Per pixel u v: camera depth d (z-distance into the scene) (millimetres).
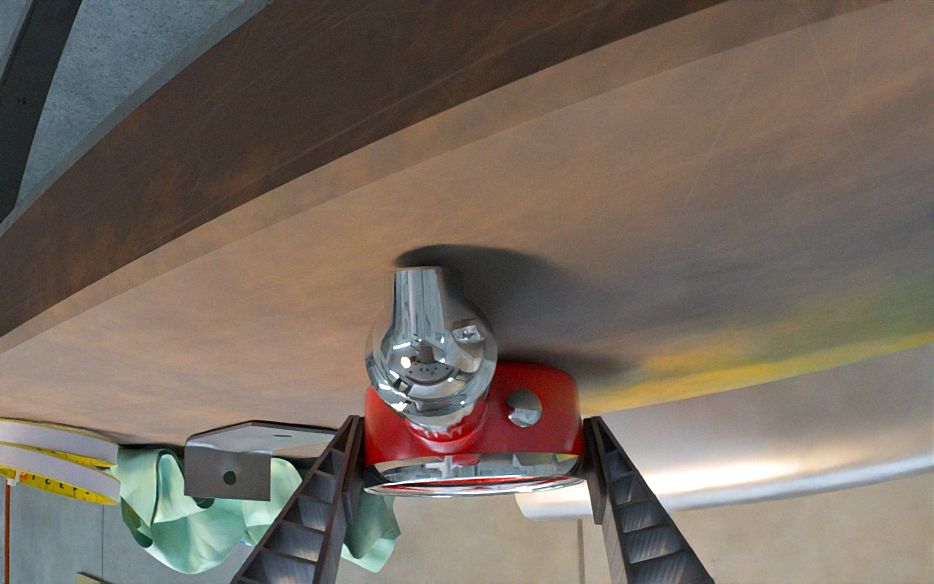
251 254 95
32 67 476
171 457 359
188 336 137
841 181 76
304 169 80
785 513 466
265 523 403
